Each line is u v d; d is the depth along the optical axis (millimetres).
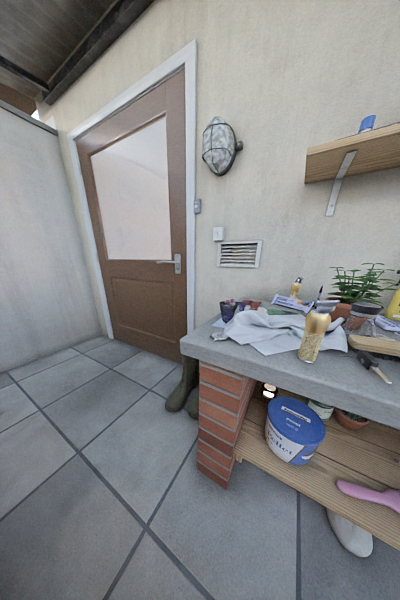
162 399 957
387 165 477
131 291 1303
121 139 941
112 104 872
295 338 393
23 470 632
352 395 242
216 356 349
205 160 674
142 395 985
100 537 482
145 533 490
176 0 625
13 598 394
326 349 353
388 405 224
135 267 1191
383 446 517
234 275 838
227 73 615
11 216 1066
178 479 610
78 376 1137
